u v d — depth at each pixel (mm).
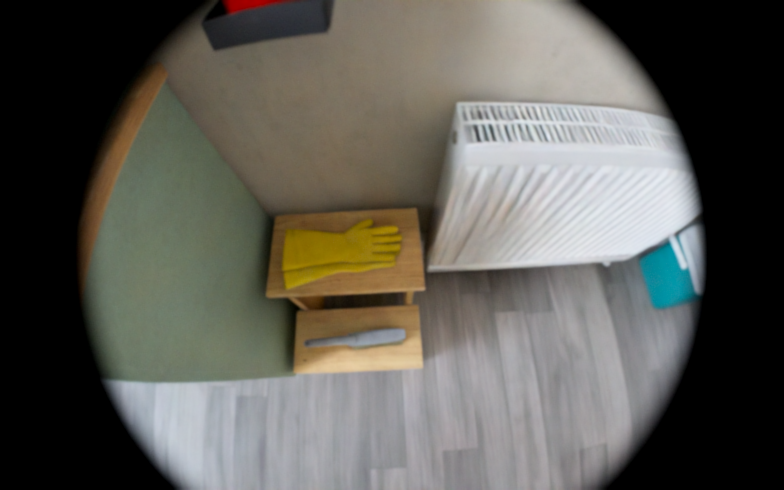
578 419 900
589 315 1039
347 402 951
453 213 597
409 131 545
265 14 228
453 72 428
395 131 544
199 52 357
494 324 1040
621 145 410
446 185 567
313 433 914
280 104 466
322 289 642
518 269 1119
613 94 453
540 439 884
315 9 230
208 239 494
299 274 652
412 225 699
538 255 864
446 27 360
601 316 1035
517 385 956
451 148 504
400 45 384
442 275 1117
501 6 329
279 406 948
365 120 514
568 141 418
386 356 791
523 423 907
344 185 699
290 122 506
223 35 239
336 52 388
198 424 920
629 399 911
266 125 507
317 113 492
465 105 443
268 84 427
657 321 1015
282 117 493
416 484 847
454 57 404
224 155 569
